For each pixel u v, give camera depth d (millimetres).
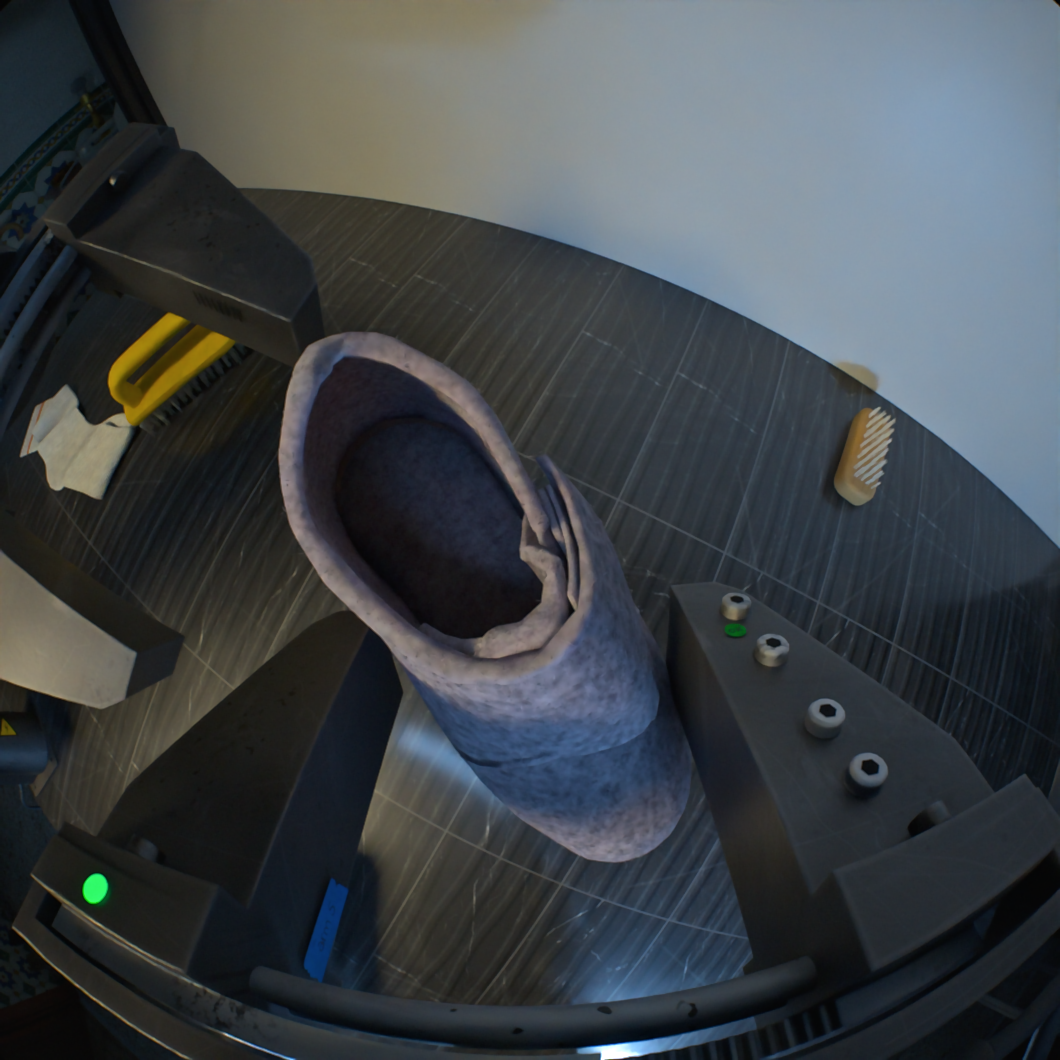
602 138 286
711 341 383
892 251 240
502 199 392
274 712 71
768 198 268
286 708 72
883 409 367
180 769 56
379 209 443
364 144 368
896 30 87
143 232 64
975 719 281
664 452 352
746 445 354
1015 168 109
